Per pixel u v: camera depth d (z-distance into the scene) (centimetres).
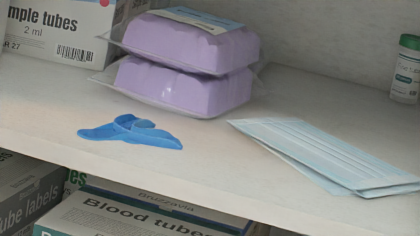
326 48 126.9
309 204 76.4
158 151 80.5
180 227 99.1
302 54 127.5
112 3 100.2
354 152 90.4
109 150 77.8
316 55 127.3
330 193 80.1
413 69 120.1
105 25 100.7
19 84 90.0
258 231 118.3
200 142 85.8
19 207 106.6
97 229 93.4
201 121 92.4
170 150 81.5
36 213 112.1
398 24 124.9
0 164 111.7
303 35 127.0
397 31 125.1
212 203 75.3
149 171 75.6
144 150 79.9
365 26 125.6
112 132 81.9
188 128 89.1
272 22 127.3
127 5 109.4
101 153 76.6
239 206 75.0
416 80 120.7
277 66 125.8
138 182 75.9
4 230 103.8
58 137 77.8
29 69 96.0
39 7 99.9
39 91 89.3
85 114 85.8
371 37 125.8
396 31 125.1
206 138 87.4
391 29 125.2
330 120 104.4
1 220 102.4
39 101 86.2
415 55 119.7
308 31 126.8
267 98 107.5
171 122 89.7
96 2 100.1
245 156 84.8
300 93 113.7
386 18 125.0
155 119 89.5
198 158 81.2
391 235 73.6
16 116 80.4
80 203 98.8
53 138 77.3
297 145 88.3
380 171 85.6
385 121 109.7
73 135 79.2
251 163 83.3
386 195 83.1
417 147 101.5
